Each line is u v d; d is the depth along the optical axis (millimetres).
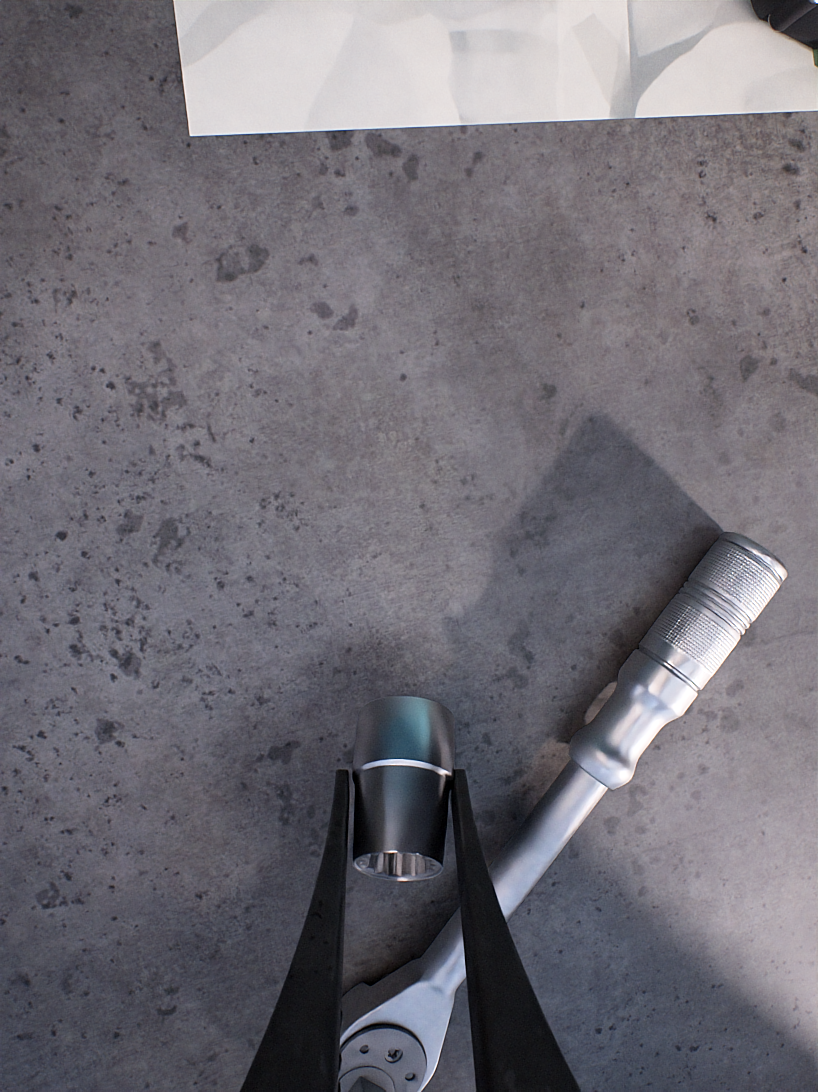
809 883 362
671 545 333
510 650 327
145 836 313
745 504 336
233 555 306
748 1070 369
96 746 306
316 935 215
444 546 318
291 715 316
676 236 318
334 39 290
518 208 307
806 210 326
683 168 316
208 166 289
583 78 305
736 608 312
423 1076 318
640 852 347
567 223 311
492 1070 188
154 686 307
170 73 283
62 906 311
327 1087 184
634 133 311
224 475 302
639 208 315
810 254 328
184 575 304
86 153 282
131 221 287
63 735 304
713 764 348
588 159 310
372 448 309
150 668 306
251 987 327
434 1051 320
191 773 313
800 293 329
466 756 330
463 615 323
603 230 314
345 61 291
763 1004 366
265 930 325
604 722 318
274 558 308
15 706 300
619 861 346
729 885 356
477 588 322
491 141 303
